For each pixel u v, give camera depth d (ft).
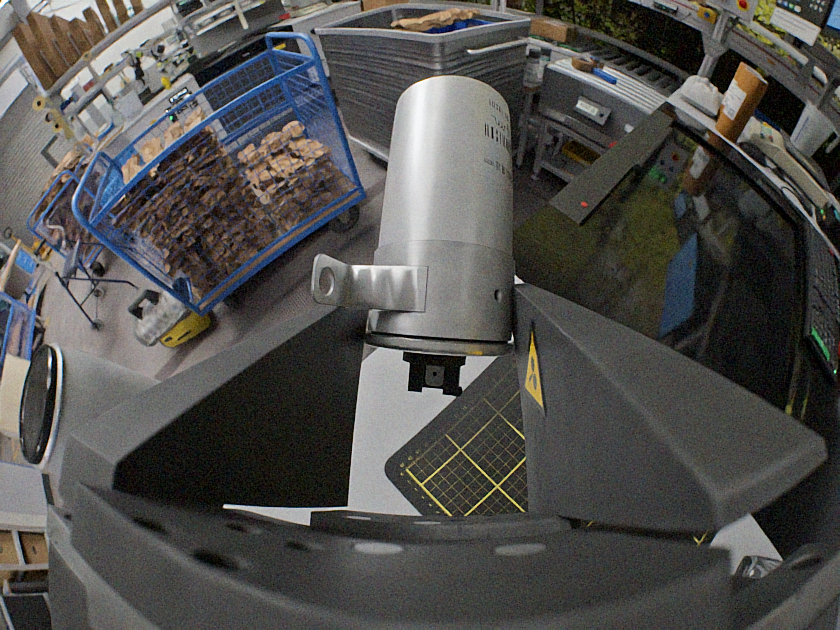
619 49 4.099
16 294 5.805
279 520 0.165
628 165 1.332
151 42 3.563
